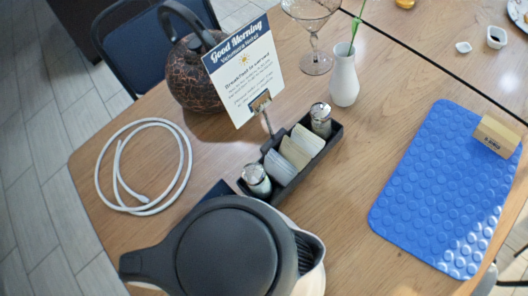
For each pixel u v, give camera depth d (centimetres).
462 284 42.9
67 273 102.6
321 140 54.4
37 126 148.7
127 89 80.8
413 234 47.8
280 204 51.6
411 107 62.8
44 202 121.3
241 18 196.0
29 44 196.6
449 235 47.4
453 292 42.3
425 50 72.2
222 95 38.7
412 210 50.2
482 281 67.2
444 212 49.7
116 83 166.7
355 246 47.4
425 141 57.7
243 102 42.7
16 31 210.7
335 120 57.2
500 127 55.5
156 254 23.9
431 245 46.6
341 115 61.9
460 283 43.0
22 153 137.3
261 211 26.6
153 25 78.5
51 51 188.5
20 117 152.7
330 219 50.1
